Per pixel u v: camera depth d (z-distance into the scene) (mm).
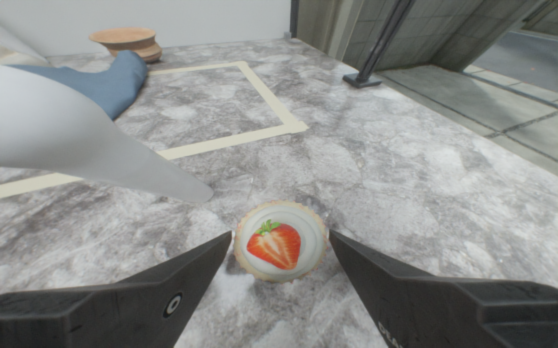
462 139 223
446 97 1710
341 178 178
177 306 58
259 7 423
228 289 116
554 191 173
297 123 238
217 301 111
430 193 168
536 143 1279
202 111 252
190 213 150
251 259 87
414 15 1596
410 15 1582
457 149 211
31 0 303
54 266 122
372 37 1662
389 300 56
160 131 221
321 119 245
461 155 204
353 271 77
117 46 305
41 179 169
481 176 184
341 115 253
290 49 445
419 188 172
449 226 147
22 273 119
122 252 129
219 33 446
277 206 112
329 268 125
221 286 117
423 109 269
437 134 229
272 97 282
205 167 184
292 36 502
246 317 107
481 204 162
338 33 1038
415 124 242
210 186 168
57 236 135
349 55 1769
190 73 337
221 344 99
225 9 405
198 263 70
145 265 124
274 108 261
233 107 261
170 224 143
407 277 52
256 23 453
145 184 85
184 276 61
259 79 325
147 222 144
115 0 335
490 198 166
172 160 189
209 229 141
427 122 246
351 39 1601
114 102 234
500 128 1392
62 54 381
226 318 106
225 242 94
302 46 463
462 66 2073
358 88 307
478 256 132
